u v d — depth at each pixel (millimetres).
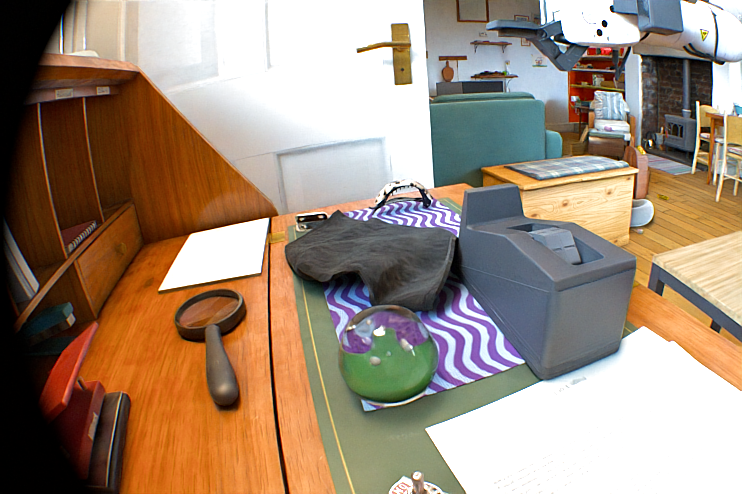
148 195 545
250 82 731
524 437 219
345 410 250
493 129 2076
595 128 4308
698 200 2826
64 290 307
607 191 1958
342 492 185
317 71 783
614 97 4381
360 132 871
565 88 5905
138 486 156
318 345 320
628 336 299
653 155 4464
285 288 415
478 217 385
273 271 454
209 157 572
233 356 303
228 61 693
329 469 202
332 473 199
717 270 649
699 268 667
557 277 237
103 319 341
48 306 298
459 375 280
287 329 343
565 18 312
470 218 383
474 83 4018
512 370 281
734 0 328
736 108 2799
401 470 202
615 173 1910
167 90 659
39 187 250
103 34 522
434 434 228
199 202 589
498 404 249
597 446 202
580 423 223
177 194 568
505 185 394
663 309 329
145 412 223
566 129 6151
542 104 2142
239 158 777
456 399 258
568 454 201
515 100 2093
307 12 727
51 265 278
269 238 549
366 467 204
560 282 234
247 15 672
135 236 524
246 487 180
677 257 720
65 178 358
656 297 349
